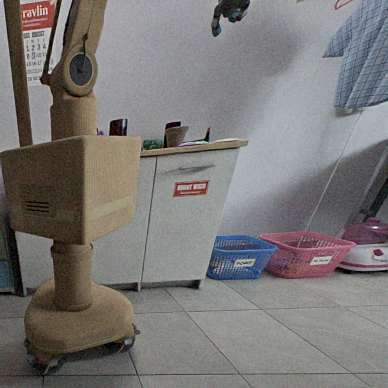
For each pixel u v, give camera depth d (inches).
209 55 50.10
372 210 60.18
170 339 41.64
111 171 24.11
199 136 57.08
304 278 55.81
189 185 44.21
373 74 41.47
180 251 50.49
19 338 45.48
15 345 43.80
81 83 24.30
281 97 52.67
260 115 54.42
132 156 26.56
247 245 61.97
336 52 45.48
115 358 38.84
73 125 25.48
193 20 47.75
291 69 50.36
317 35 47.70
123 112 55.74
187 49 49.86
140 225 48.37
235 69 50.91
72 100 24.47
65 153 21.47
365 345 36.81
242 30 48.01
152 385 33.74
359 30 42.29
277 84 51.66
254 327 42.50
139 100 54.47
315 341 38.39
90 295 36.89
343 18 46.37
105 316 34.10
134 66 51.68
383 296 47.23
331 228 65.35
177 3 46.76
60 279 34.42
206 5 46.65
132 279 54.43
